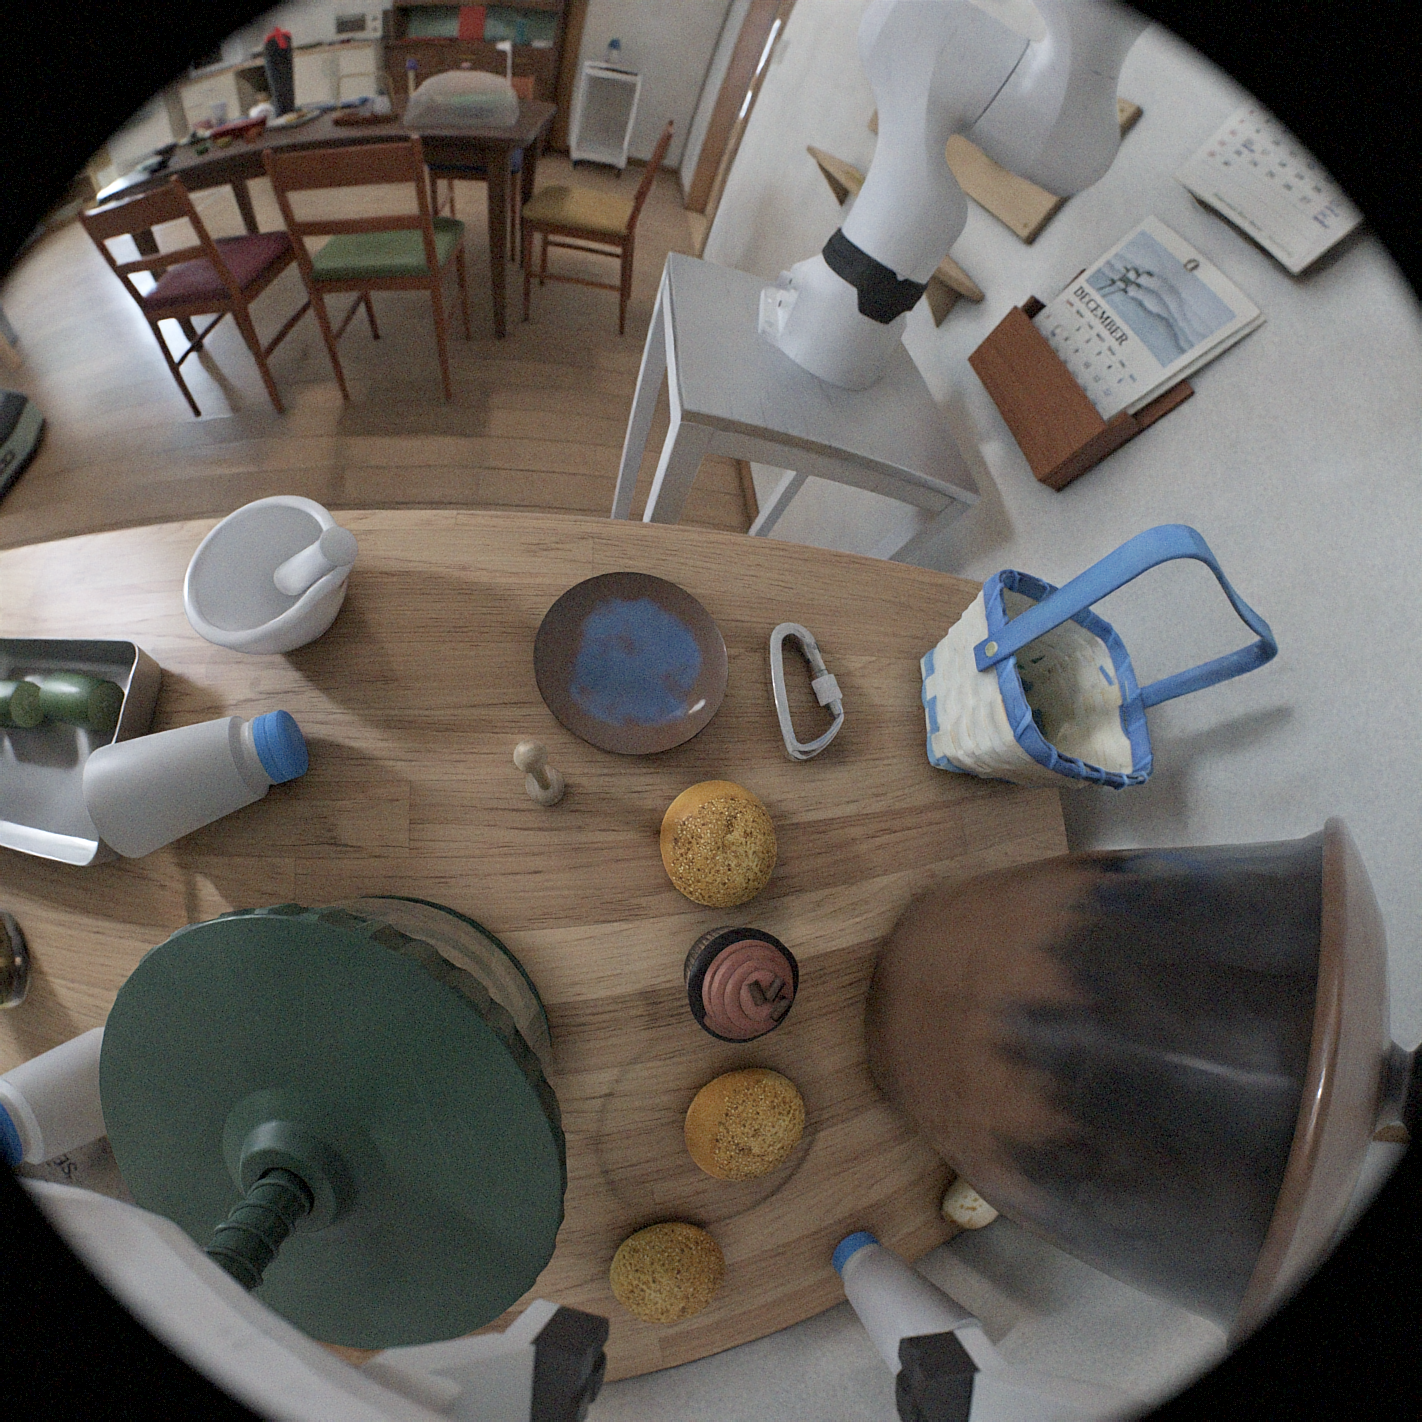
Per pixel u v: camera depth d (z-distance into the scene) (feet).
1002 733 0.796
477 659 0.823
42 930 0.354
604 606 0.902
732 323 1.373
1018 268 1.422
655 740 0.845
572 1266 0.532
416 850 0.696
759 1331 0.554
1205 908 0.367
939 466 1.498
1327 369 0.477
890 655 1.165
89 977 0.384
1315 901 0.242
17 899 0.336
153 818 0.424
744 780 0.930
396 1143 0.302
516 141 2.290
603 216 3.577
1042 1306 0.446
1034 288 1.384
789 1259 0.639
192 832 0.553
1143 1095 0.294
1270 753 0.848
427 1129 0.318
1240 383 0.757
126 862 0.482
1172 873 0.458
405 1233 0.267
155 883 0.499
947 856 1.047
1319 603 0.682
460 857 0.718
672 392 1.315
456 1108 0.334
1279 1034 0.203
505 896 0.725
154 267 1.386
